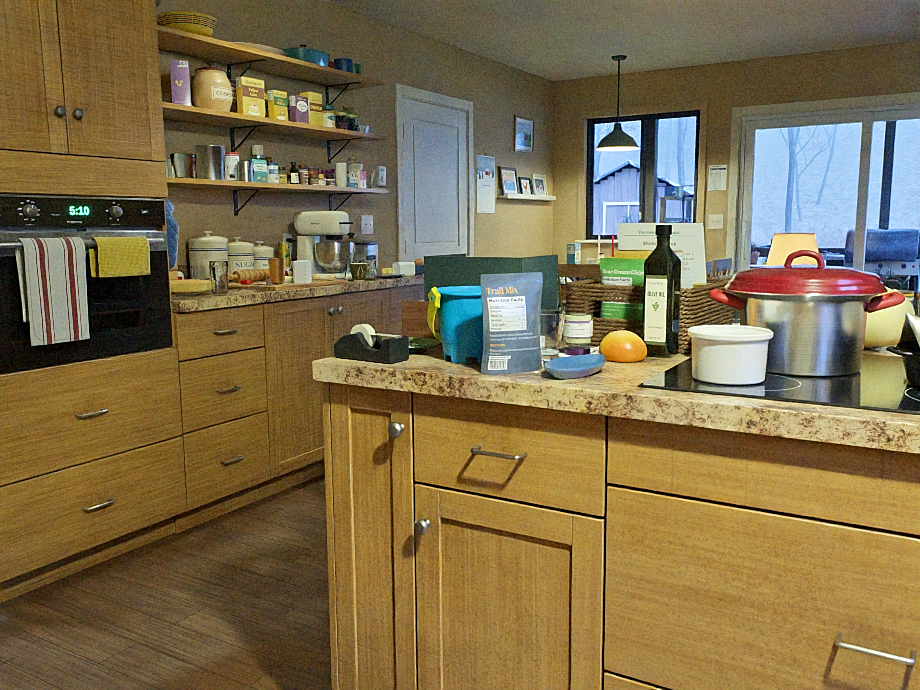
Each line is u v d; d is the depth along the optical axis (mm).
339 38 4623
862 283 1373
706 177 6521
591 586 1415
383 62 4989
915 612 1152
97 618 2489
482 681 1573
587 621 1428
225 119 3658
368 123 4901
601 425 1366
